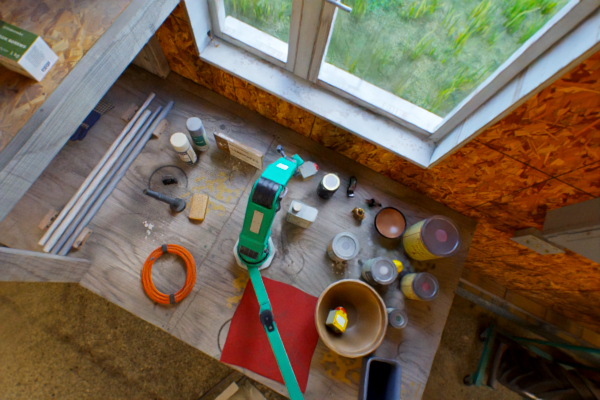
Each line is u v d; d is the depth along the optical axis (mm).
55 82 808
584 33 678
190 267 1293
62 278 1145
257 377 1227
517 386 1858
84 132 1403
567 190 1033
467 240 1453
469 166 1157
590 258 1114
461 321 2332
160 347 2116
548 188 1066
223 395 1550
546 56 785
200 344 1241
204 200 1369
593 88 709
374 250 1403
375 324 1246
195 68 1445
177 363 2099
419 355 1299
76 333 2096
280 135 1517
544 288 1826
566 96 754
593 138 820
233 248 1352
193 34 1215
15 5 860
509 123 902
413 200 1485
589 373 2174
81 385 2019
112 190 1375
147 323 2149
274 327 812
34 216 1318
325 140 1479
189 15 1130
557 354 2327
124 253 1309
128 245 1319
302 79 1325
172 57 1454
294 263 1357
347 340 1249
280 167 977
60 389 2004
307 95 1306
